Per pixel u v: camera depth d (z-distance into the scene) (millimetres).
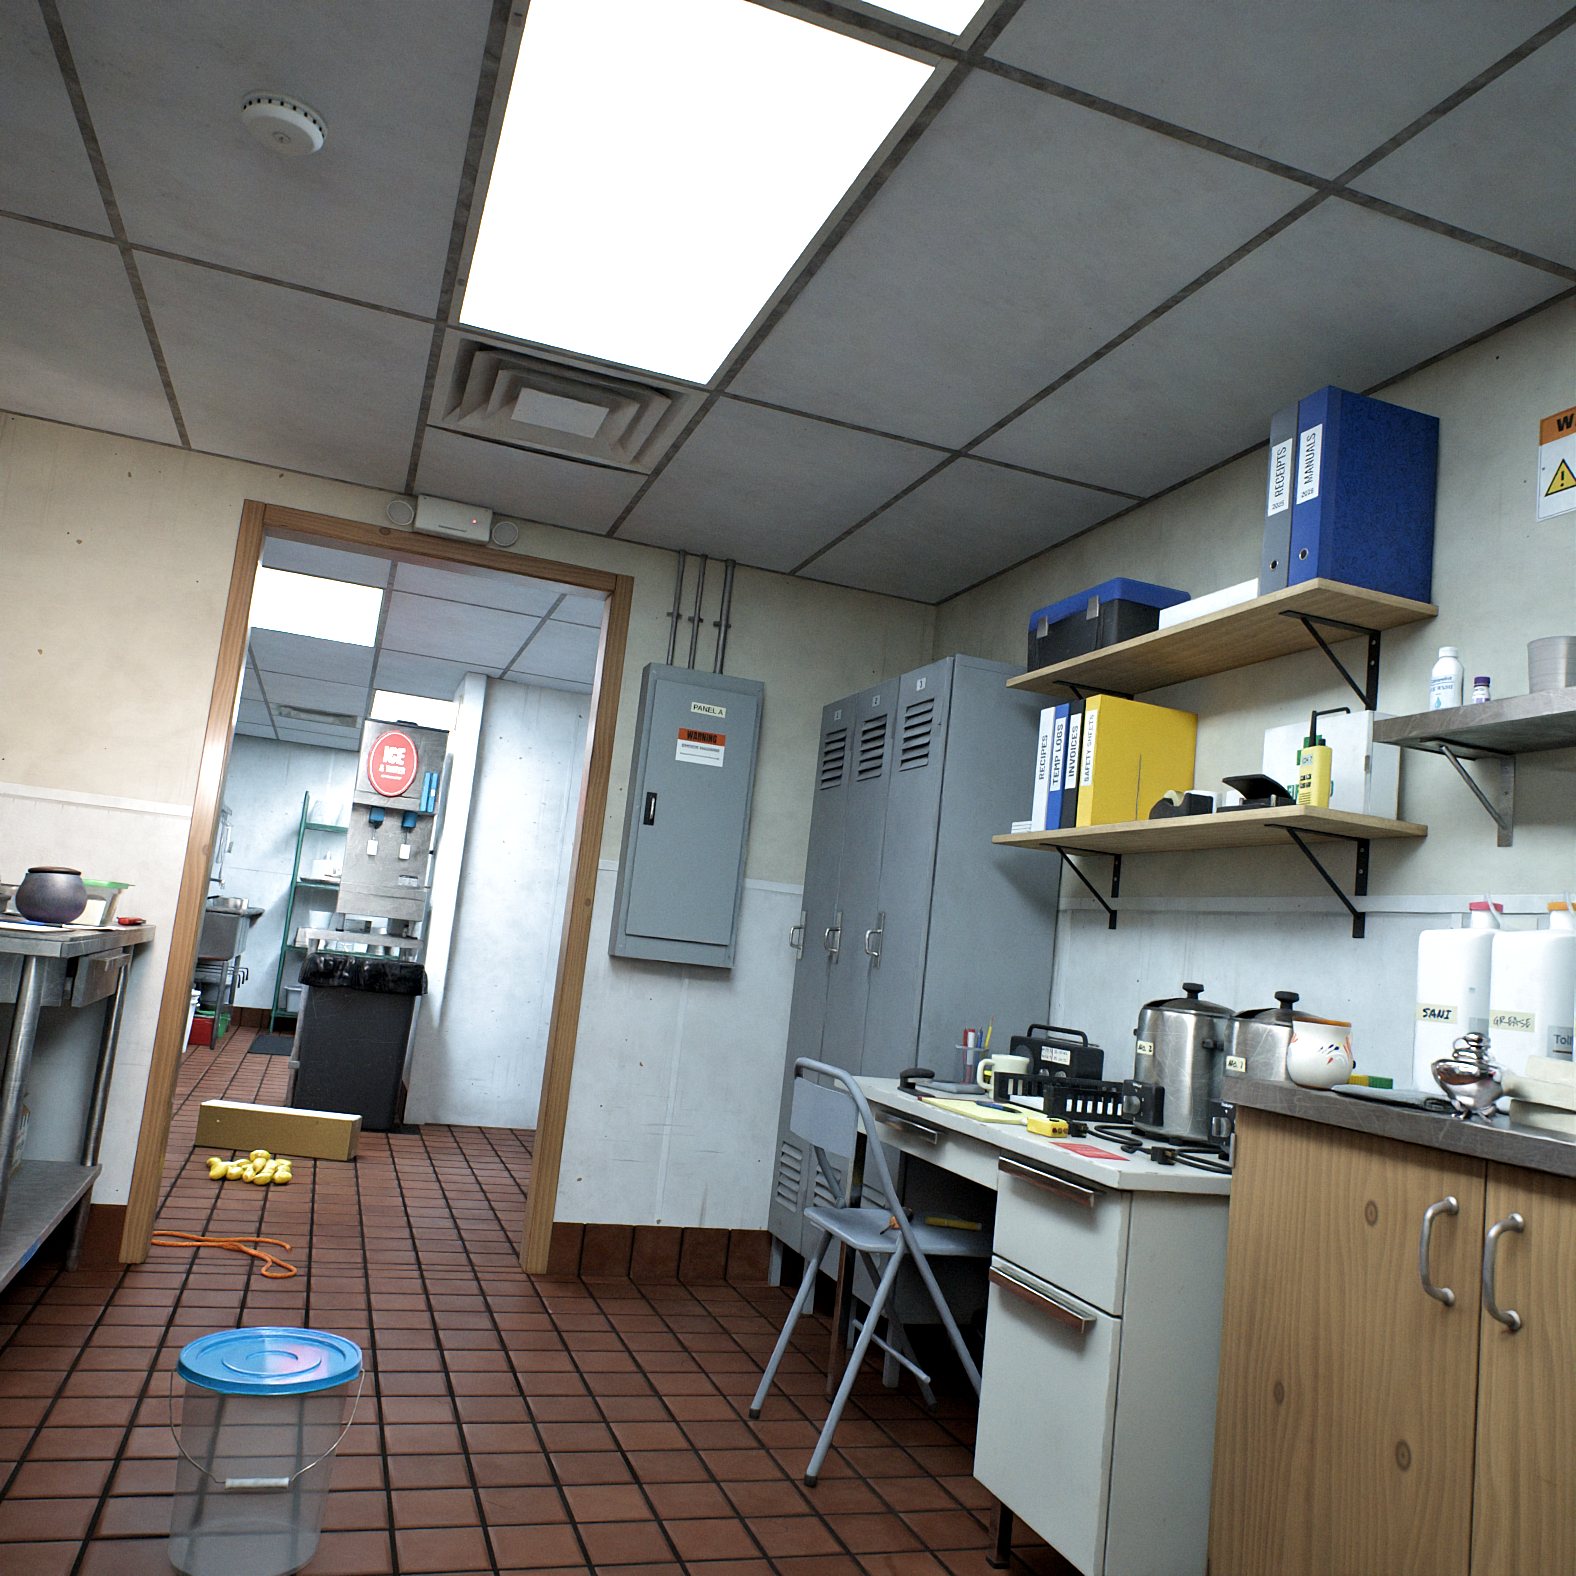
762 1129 4068
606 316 2614
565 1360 3070
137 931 3174
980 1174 2416
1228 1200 2056
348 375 3023
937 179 2047
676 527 3870
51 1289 3172
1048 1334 2128
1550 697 1831
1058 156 1955
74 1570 1905
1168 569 3146
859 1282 3310
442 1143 5808
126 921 3306
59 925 2612
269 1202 4325
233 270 2582
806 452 3182
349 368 2984
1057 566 3664
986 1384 2287
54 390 3319
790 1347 3366
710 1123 4015
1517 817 2111
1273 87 1744
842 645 4288
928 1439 2816
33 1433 2352
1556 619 2095
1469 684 2241
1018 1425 2173
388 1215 4329
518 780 6610
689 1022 4018
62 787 3505
